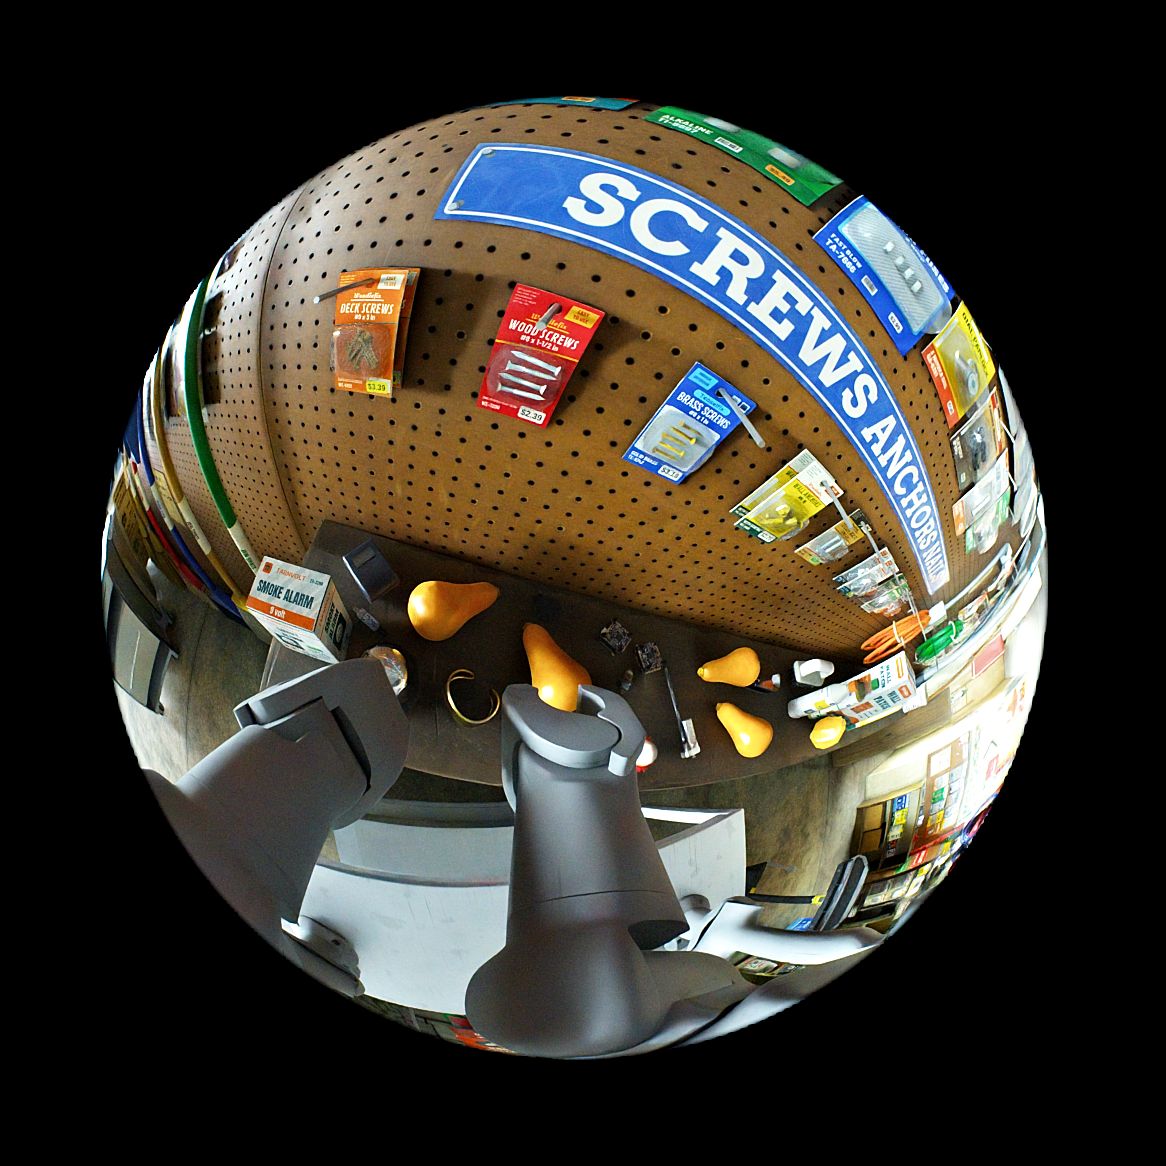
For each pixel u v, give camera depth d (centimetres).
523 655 40.5
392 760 16.0
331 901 12.4
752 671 47.4
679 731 43.8
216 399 14.5
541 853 8.8
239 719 8.1
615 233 11.5
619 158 5.2
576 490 32.2
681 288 14.6
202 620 65.4
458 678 35.7
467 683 35.9
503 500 33.9
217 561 37.5
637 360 20.4
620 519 35.3
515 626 42.0
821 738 49.9
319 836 6.6
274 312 10.4
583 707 23.5
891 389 14.4
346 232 7.0
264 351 13.6
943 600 43.0
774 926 83.9
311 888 12.0
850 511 29.0
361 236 8.3
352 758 13.0
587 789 12.3
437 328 17.9
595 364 21.0
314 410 22.1
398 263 12.0
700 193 7.0
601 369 21.3
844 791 172.5
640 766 36.6
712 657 53.4
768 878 110.7
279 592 20.1
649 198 8.4
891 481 23.1
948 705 85.2
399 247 10.7
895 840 90.6
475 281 14.9
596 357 20.5
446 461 29.5
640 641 48.8
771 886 107.1
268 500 32.5
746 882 95.7
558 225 11.1
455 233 10.9
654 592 47.4
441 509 35.3
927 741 170.9
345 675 15.2
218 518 34.8
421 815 70.8
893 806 124.9
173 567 45.5
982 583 32.2
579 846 8.8
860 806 167.2
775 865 110.6
